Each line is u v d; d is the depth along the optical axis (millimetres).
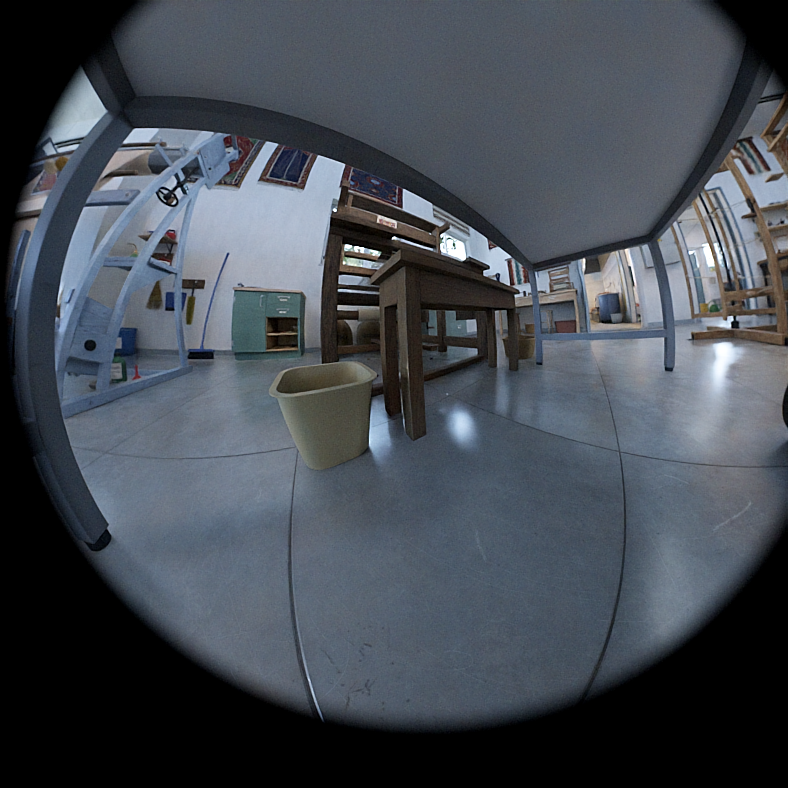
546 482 167
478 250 4283
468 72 102
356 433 281
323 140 169
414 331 393
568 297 1986
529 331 2817
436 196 351
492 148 235
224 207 970
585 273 4570
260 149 1135
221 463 126
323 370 407
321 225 1815
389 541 104
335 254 574
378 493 188
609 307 2512
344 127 177
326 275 547
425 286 433
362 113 159
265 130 113
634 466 103
